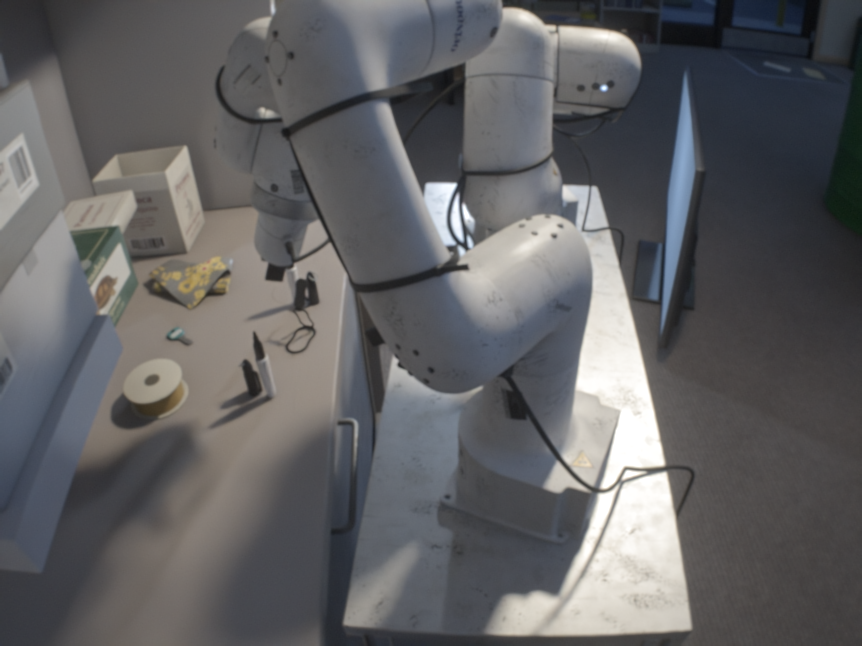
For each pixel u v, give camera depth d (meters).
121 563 0.581
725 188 2.598
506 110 0.518
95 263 0.666
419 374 0.399
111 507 0.637
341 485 0.914
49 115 0.920
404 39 0.346
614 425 0.569
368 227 0.353
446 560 0.552
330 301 0.914
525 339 0.408
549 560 0.546
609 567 0.535
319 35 0.317
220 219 1.124
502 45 0.506
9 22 0.769
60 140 0.965
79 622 0.522
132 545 0.599
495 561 0.548
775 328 1.858
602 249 0.932
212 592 0.561
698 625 1.147
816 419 1.552
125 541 0.603
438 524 0.582
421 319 0.369
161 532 0.614
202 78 0.989
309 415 0.743
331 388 0.777
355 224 0.357
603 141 2.985
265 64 0.479
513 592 0.523
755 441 1.516
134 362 0.826
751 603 1.167
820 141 3.088
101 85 0.972
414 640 0.514
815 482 1.392
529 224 0.445
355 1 0.324
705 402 1.636
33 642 0.499
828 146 3.038
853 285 2.024
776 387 1.660
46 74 0.897
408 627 0.501
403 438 0.667
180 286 0.938
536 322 0.412
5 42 0.765
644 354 1.797
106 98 0.989
